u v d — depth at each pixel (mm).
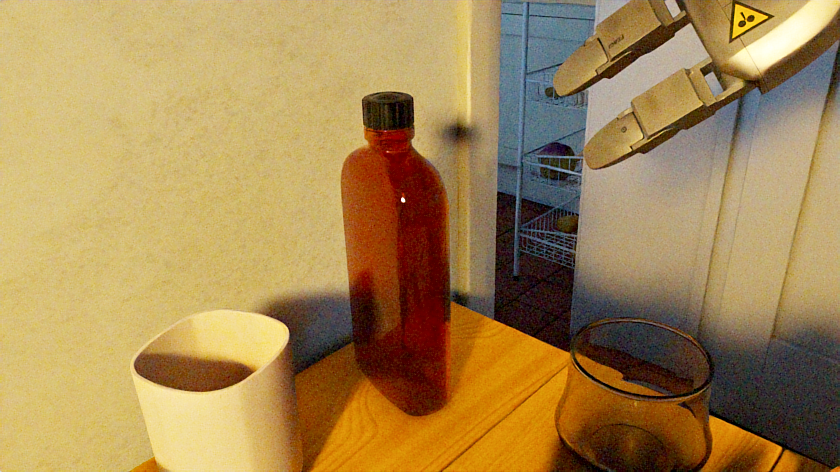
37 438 399
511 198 2718
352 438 439
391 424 450
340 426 450
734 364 1426
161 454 356
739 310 1378
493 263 695
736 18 355
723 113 1305
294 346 532
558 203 2603
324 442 437
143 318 428
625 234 1559
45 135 357
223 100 427
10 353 374
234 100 433
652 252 1525
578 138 2380
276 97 456
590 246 1638
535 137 2507
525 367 503
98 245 393
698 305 1476
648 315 1588
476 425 447
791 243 1262
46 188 364
